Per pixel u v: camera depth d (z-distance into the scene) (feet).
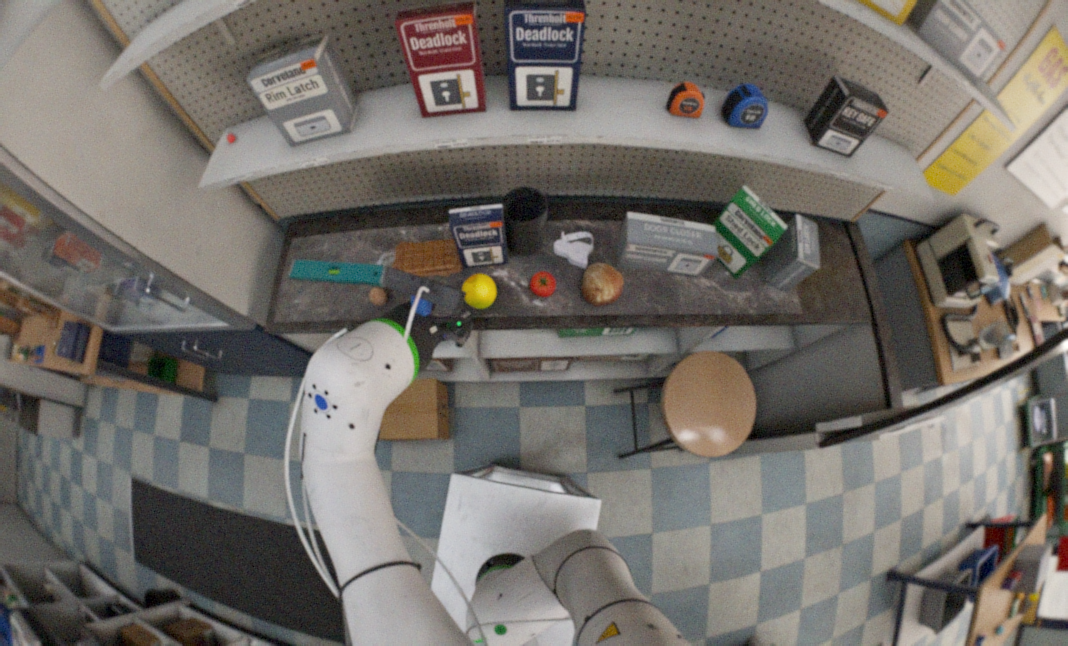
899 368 3.528
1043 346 0.611
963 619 3.247
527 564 1.990
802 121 1.885
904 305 3.429
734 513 5.004
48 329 3.129
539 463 5.382
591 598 1.224
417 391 5.012
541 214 2.544
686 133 1.811
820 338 3.626
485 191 3.101
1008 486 4.115
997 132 1.229
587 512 2.693
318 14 1.422
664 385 3.584
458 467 5.391
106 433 5.503
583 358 5.353
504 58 1.865
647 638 0.805
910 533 4.438
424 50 1.460
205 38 1.311
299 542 5.011
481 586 2.062
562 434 5.496
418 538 1.411
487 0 1.496
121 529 4.836
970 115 1.300
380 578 1.053
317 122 1.752
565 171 2.859
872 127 1.495
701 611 4.556
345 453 1.377
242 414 5.663
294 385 5.805
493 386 5.734
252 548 4.944
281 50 1.404
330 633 4.545
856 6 0.776
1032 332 2.687
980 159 1.617
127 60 0.858
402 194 3.081
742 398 3.428
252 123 2.002
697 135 1.808
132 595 4.355
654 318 2.881
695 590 4.677
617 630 0.903
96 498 4.997
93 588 3.911
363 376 1.281
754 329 4.220
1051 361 3.916
